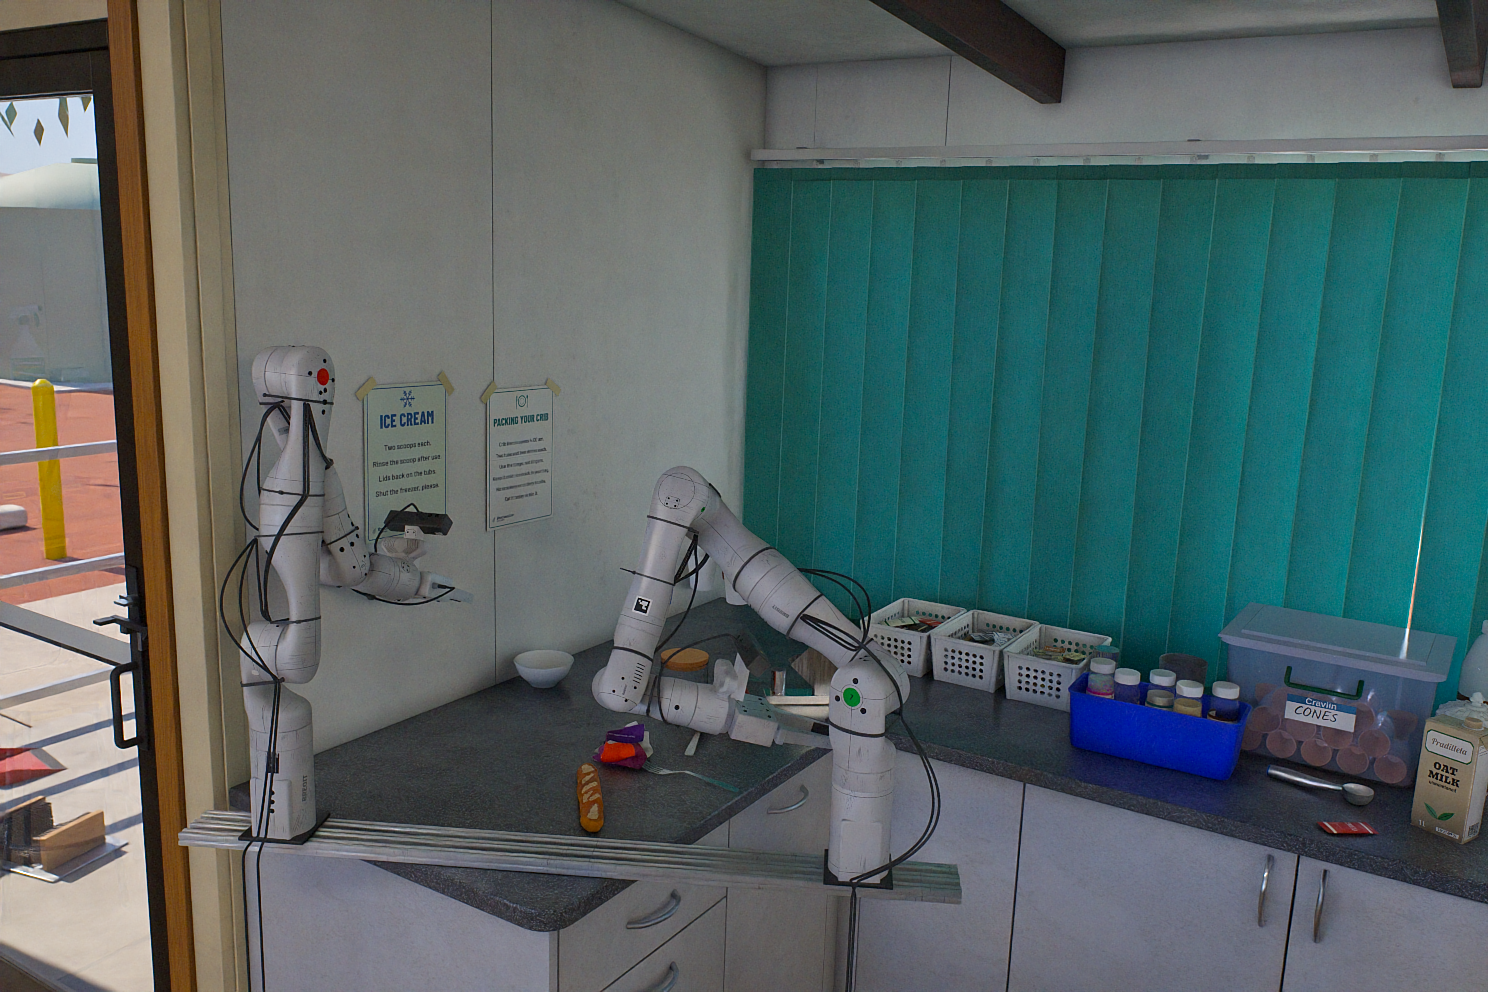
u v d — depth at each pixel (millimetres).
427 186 2307
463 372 2451
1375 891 2028
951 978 2490
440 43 2286
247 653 1779
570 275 2685
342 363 2195
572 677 2709
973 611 2949
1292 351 2590
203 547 2007
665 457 3083
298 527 1824
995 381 2938
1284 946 2122
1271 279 2578
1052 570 2945
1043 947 2369
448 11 2292
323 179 2108
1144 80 2738
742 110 3165
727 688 1877
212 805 2091
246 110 1966
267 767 1767
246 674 1831
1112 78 2775
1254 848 2124
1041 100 2825
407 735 2357
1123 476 2824
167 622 2060
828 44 2941
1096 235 2777
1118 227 2735
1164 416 2748
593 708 2529
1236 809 2156
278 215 2042
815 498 3247
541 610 2755
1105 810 2259
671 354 3045
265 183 2014
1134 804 2205
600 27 2658
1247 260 2612
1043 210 2828
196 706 2071
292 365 1807
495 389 2529
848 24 2740
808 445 3259
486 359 2501
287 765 1862
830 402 3189
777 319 3253
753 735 1902
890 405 3114
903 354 3078
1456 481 2460
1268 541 2673
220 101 1926
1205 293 2648
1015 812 2358
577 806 2081
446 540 2474
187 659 2064
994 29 2453
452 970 1893
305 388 1814
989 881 2410
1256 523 2676
